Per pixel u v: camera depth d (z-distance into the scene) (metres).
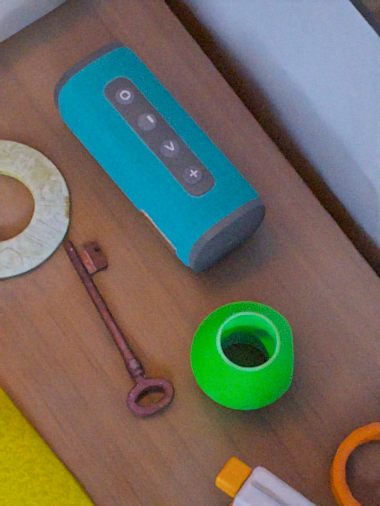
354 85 0.994
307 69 1.050
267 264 1.085
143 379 1.040
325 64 1.018
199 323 1.066
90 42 1.150
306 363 1.057
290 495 0.795
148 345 1.059
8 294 1.070
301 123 1.118
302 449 1.034
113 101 1.056
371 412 1.045
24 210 1.095
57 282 1.075
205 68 1.144
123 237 1.090
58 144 1.116
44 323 1.063
